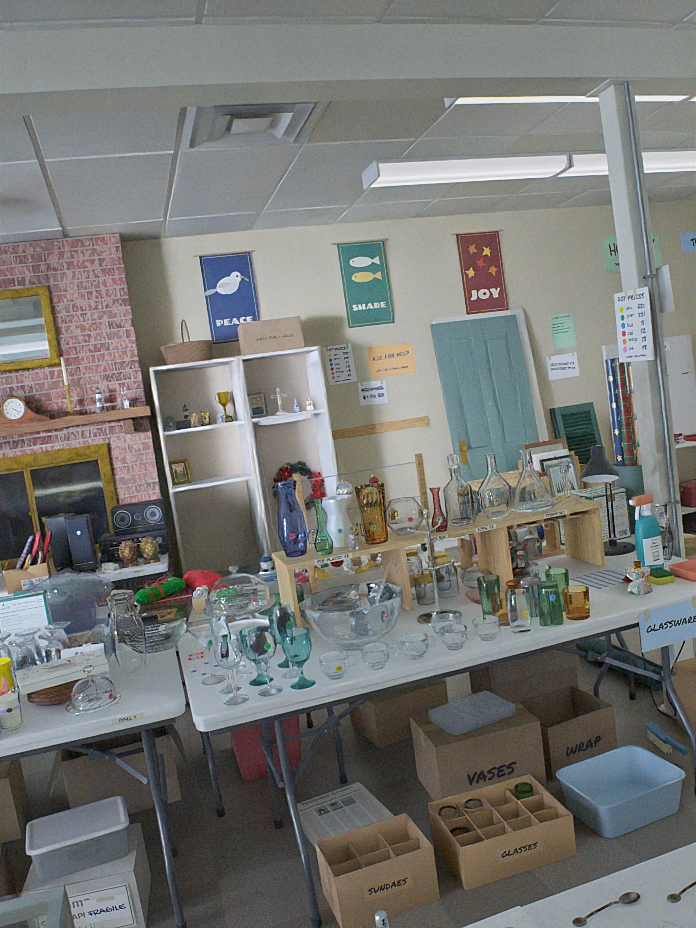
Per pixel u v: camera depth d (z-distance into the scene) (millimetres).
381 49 2542
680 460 6404
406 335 5666
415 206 5269
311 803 2779
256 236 5322
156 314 5163
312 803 2778
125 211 4357
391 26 2547
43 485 4994
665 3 2630
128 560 4160
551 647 2259
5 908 858
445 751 2611
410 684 2139
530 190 5247
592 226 6054
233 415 5335
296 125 3369
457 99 3086
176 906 2168
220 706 1987
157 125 3151
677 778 2455
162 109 2993
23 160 3300
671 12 2708
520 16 2624
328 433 5160
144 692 2168
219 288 5255
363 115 3387
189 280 5212
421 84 2640
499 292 5839
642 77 2831
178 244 5178
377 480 2907
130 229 4779
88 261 4745
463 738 2632
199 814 2862
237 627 2365
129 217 4497
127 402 4775
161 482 5232
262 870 2451
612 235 6109
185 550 5292
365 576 3103
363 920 2117
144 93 2388
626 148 2869
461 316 5744
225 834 2698
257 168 3935
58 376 4733
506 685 3377
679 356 6256
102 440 4827
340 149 3818
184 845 2659
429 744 2675
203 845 2644
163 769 2390
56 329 4714
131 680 2287
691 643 3073
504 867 2235
